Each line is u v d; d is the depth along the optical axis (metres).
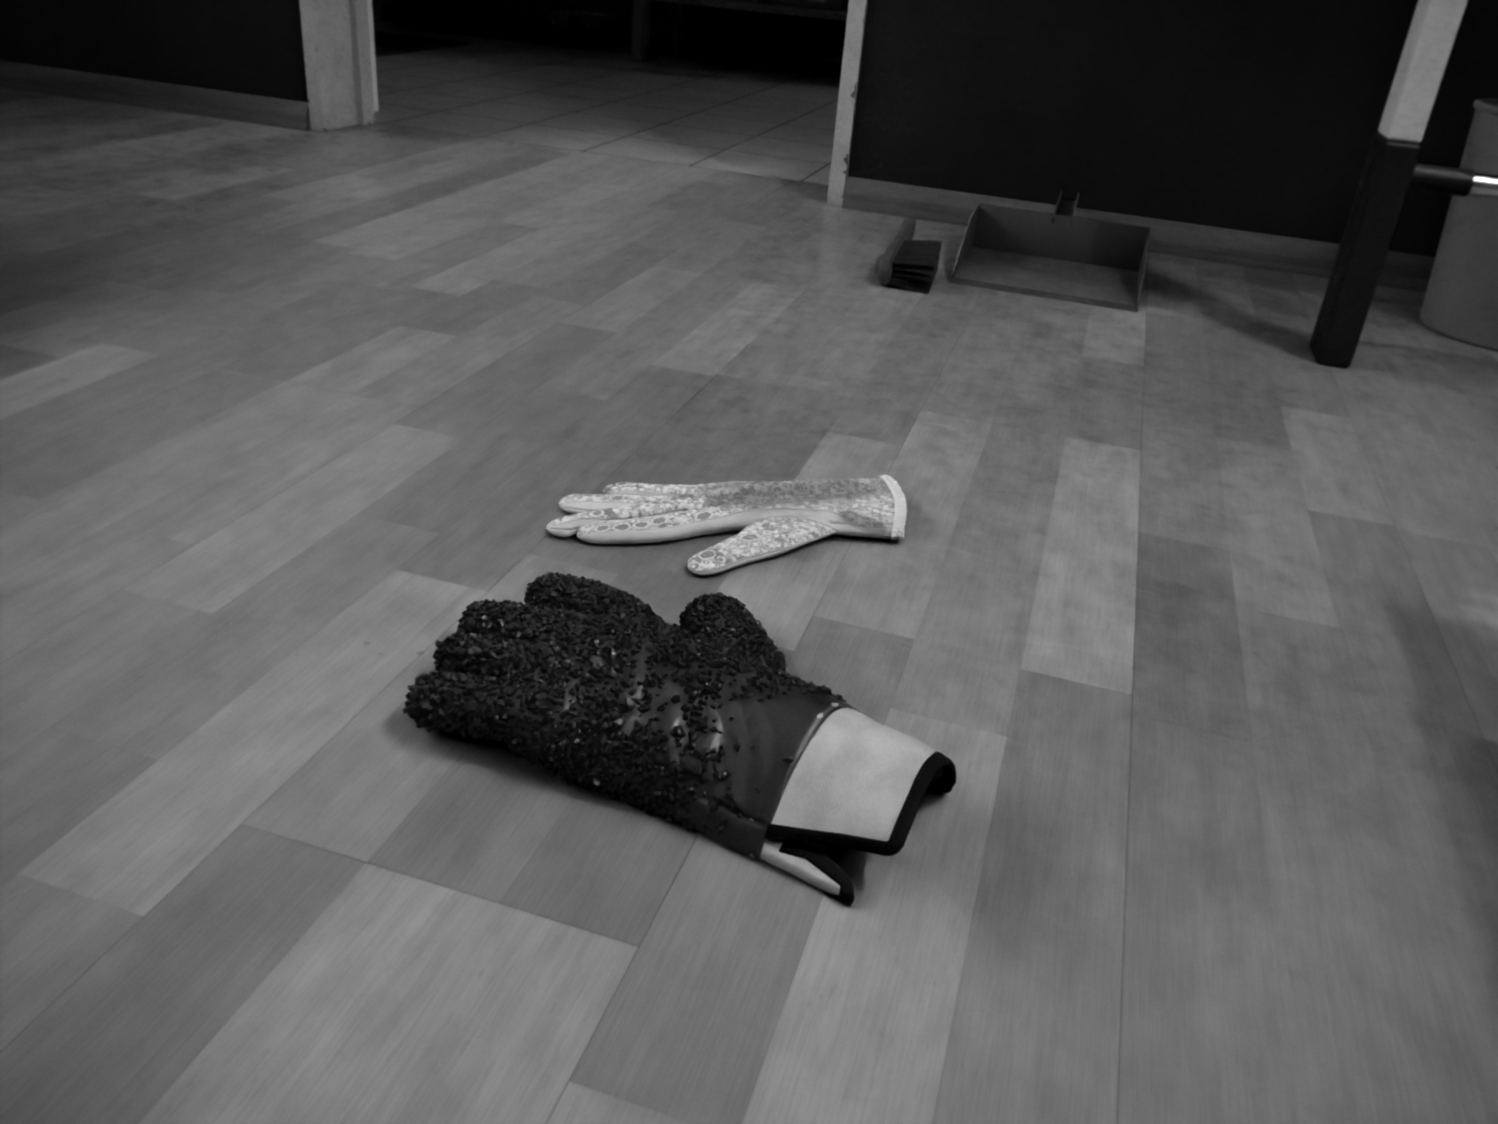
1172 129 1.663
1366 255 1.237
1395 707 0.701
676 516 0.823
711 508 0.833
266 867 0.518
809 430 1.015
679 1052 0.450
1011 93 1.707
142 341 1.082
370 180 1.750
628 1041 0.452
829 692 0.591
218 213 1.512
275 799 0.556
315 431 0.934
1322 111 1.599
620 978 0.479
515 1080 0.434
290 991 0.461
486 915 0.503
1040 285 1.495
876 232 1.703
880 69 1.747
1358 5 1.537
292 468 0.872
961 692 0.679
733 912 0.515
